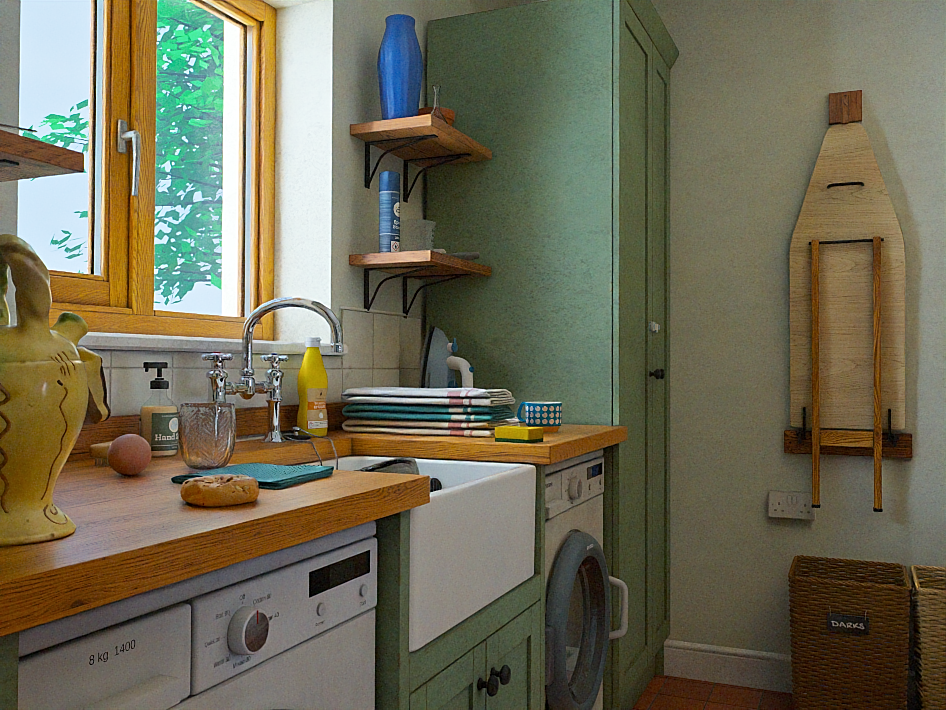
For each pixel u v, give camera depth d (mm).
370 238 2390
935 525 2748
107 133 1792
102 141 1791
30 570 676
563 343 2476
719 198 3030
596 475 2332
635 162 2635
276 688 1037
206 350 1745
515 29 2552
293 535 970
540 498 1809
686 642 3042
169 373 1678
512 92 2552
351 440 1975
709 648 3001
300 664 1082
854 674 2512
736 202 3007
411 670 1280
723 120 3029
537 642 1786
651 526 2786
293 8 2268
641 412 2697
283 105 2275
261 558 1010
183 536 814
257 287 2233
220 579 943
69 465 1391
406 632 1266
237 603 966
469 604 1480
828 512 2872
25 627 657
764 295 2965
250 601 986
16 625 650
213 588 934
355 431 2107
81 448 1470
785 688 2901
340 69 2253
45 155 1146
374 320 2394
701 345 3045
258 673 1006
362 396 2154
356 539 1201
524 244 2528
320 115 2229
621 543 2429
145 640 841
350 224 2295
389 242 2269
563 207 2484
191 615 907
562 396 2475
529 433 1831
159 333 1898
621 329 2437
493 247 2567
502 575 1618
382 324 2435
